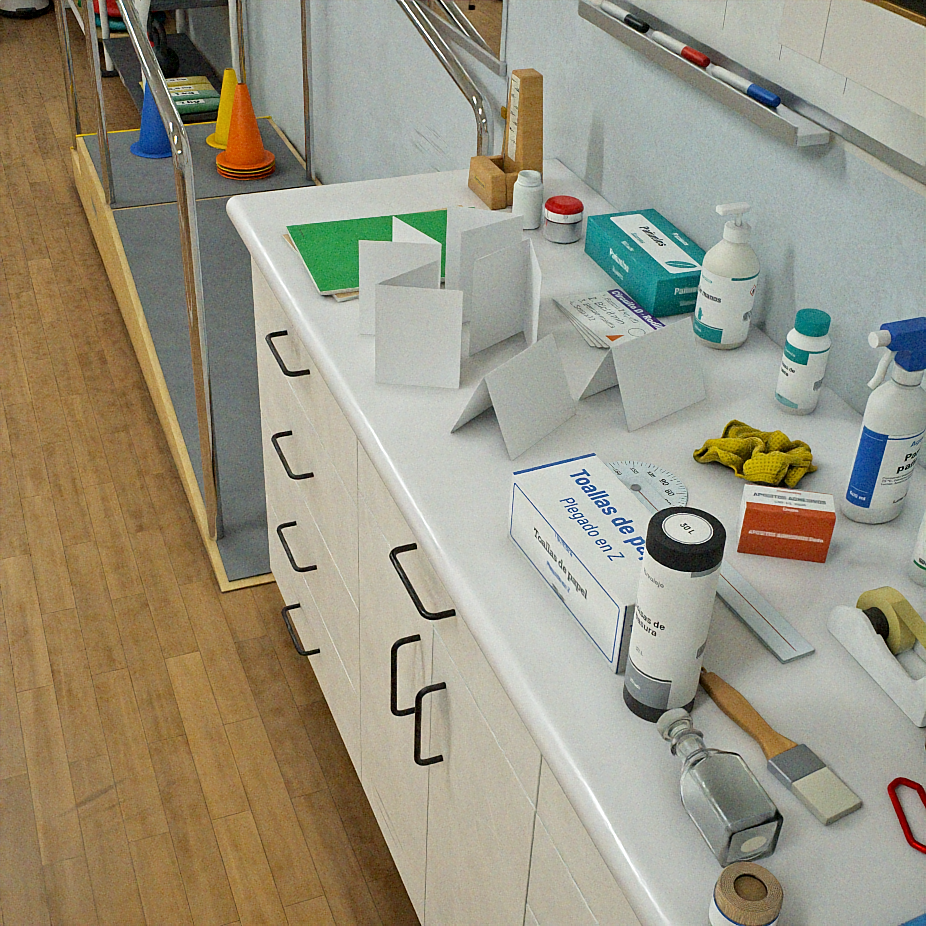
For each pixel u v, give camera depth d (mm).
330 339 1714
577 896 1229
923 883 1013
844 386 1634
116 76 5368
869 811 1073
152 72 2378
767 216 1725
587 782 1091
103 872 2052
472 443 1517
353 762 2126
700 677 1188
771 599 1299
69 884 2030
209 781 2219
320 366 1687
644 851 1030
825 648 1241
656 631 1091
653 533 1055
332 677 2161
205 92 4662
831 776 1089
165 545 2759
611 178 2126
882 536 1395
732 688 1175
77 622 2544
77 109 4206
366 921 1996
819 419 1593
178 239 3478
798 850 1036
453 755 1548
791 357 1560
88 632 2521
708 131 1823
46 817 2139
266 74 4306
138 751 2269
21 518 2818
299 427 2043
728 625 1264
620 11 1906
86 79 5323
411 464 1476
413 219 2024
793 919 981
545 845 1290
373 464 1521
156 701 2373
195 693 2394
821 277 1637
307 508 2100
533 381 1521
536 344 1526
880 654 1187
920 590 1320
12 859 2065
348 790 2215
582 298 1830
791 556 1353
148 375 3223
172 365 3107
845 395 1635
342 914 2005
